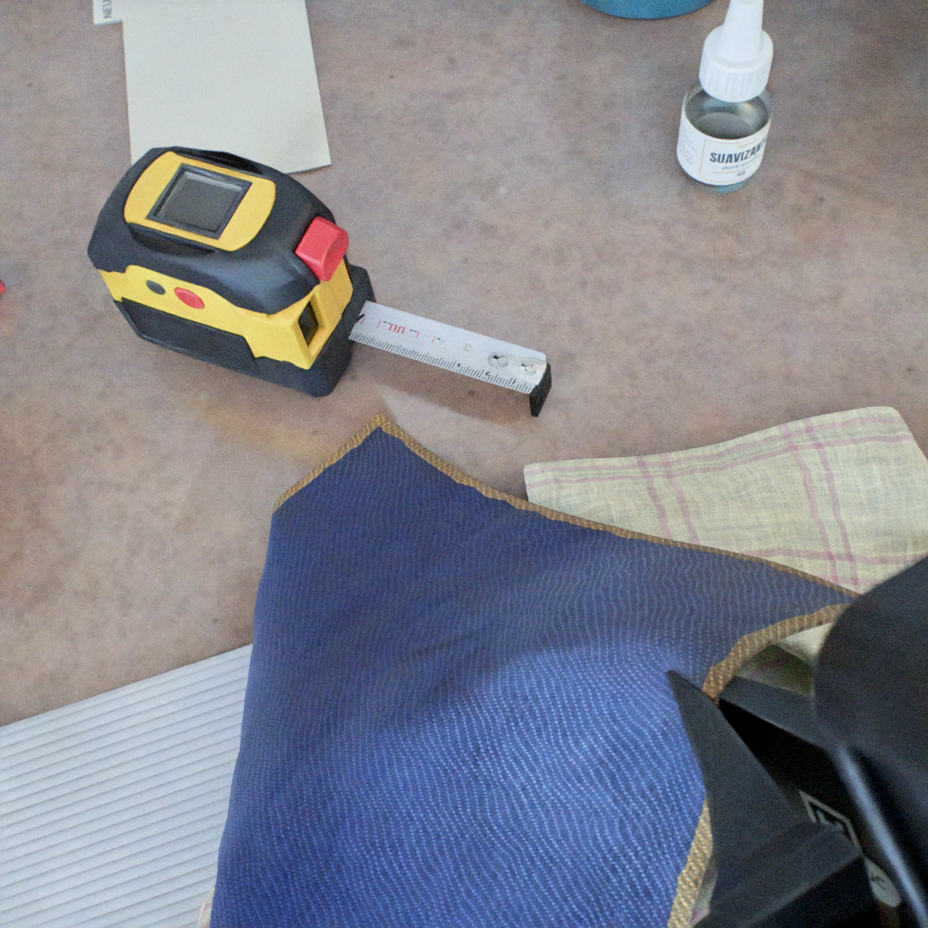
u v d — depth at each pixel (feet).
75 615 1.213
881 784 0.346
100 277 1.403
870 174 1.385
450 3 1.560
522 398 1.287
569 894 0.832
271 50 1.540
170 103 1.512
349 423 1.289
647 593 0.860
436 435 1.274
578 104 1.466
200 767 1.120
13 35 1.595
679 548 0.992
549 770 0.839
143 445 1.296
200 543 1.238
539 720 0.844
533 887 0.840
